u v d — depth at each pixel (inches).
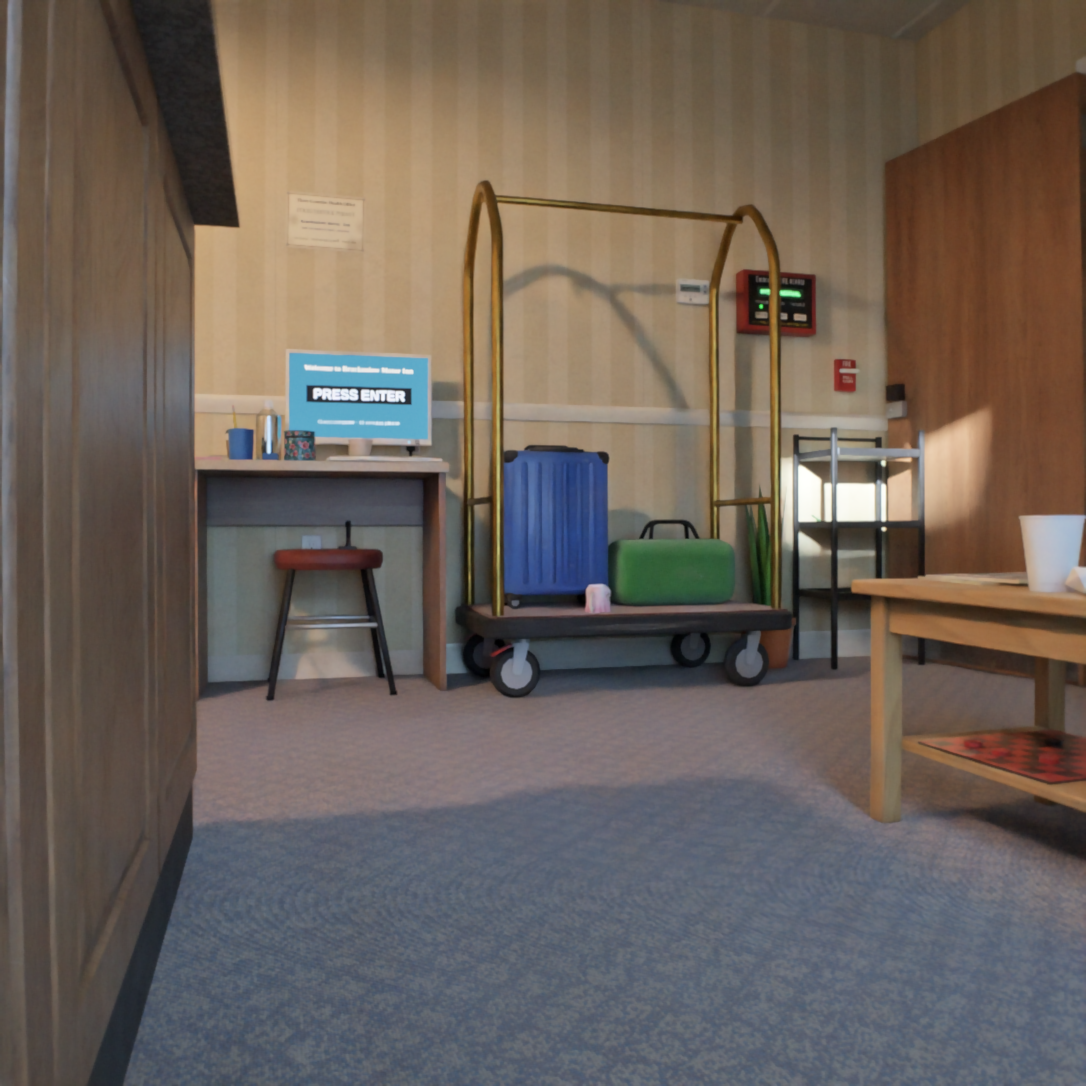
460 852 62.17
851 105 157.63
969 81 148.46
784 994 42.66
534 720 105.63
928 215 147.80
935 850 61.77
